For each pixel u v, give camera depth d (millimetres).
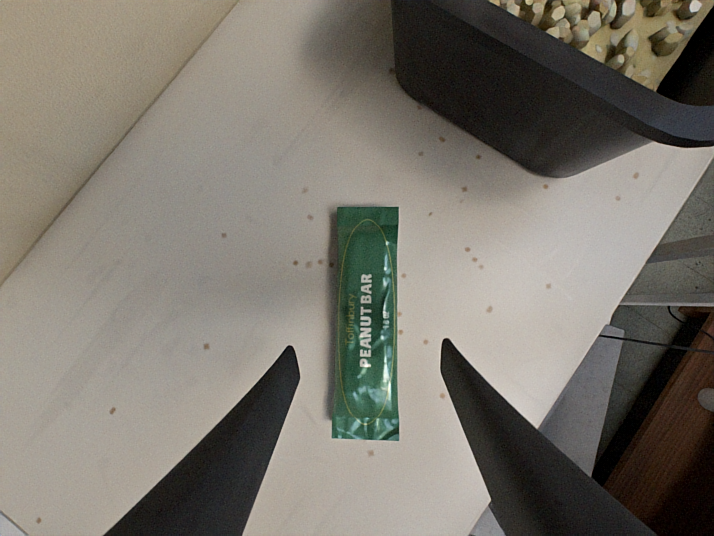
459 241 143
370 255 127
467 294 140
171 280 149
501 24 85
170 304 148
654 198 140
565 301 137
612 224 140
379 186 149
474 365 135
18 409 145
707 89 94
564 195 143
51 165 151
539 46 84
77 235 155
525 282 139
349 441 134
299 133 155
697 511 794
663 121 79
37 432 143
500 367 135
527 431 53
